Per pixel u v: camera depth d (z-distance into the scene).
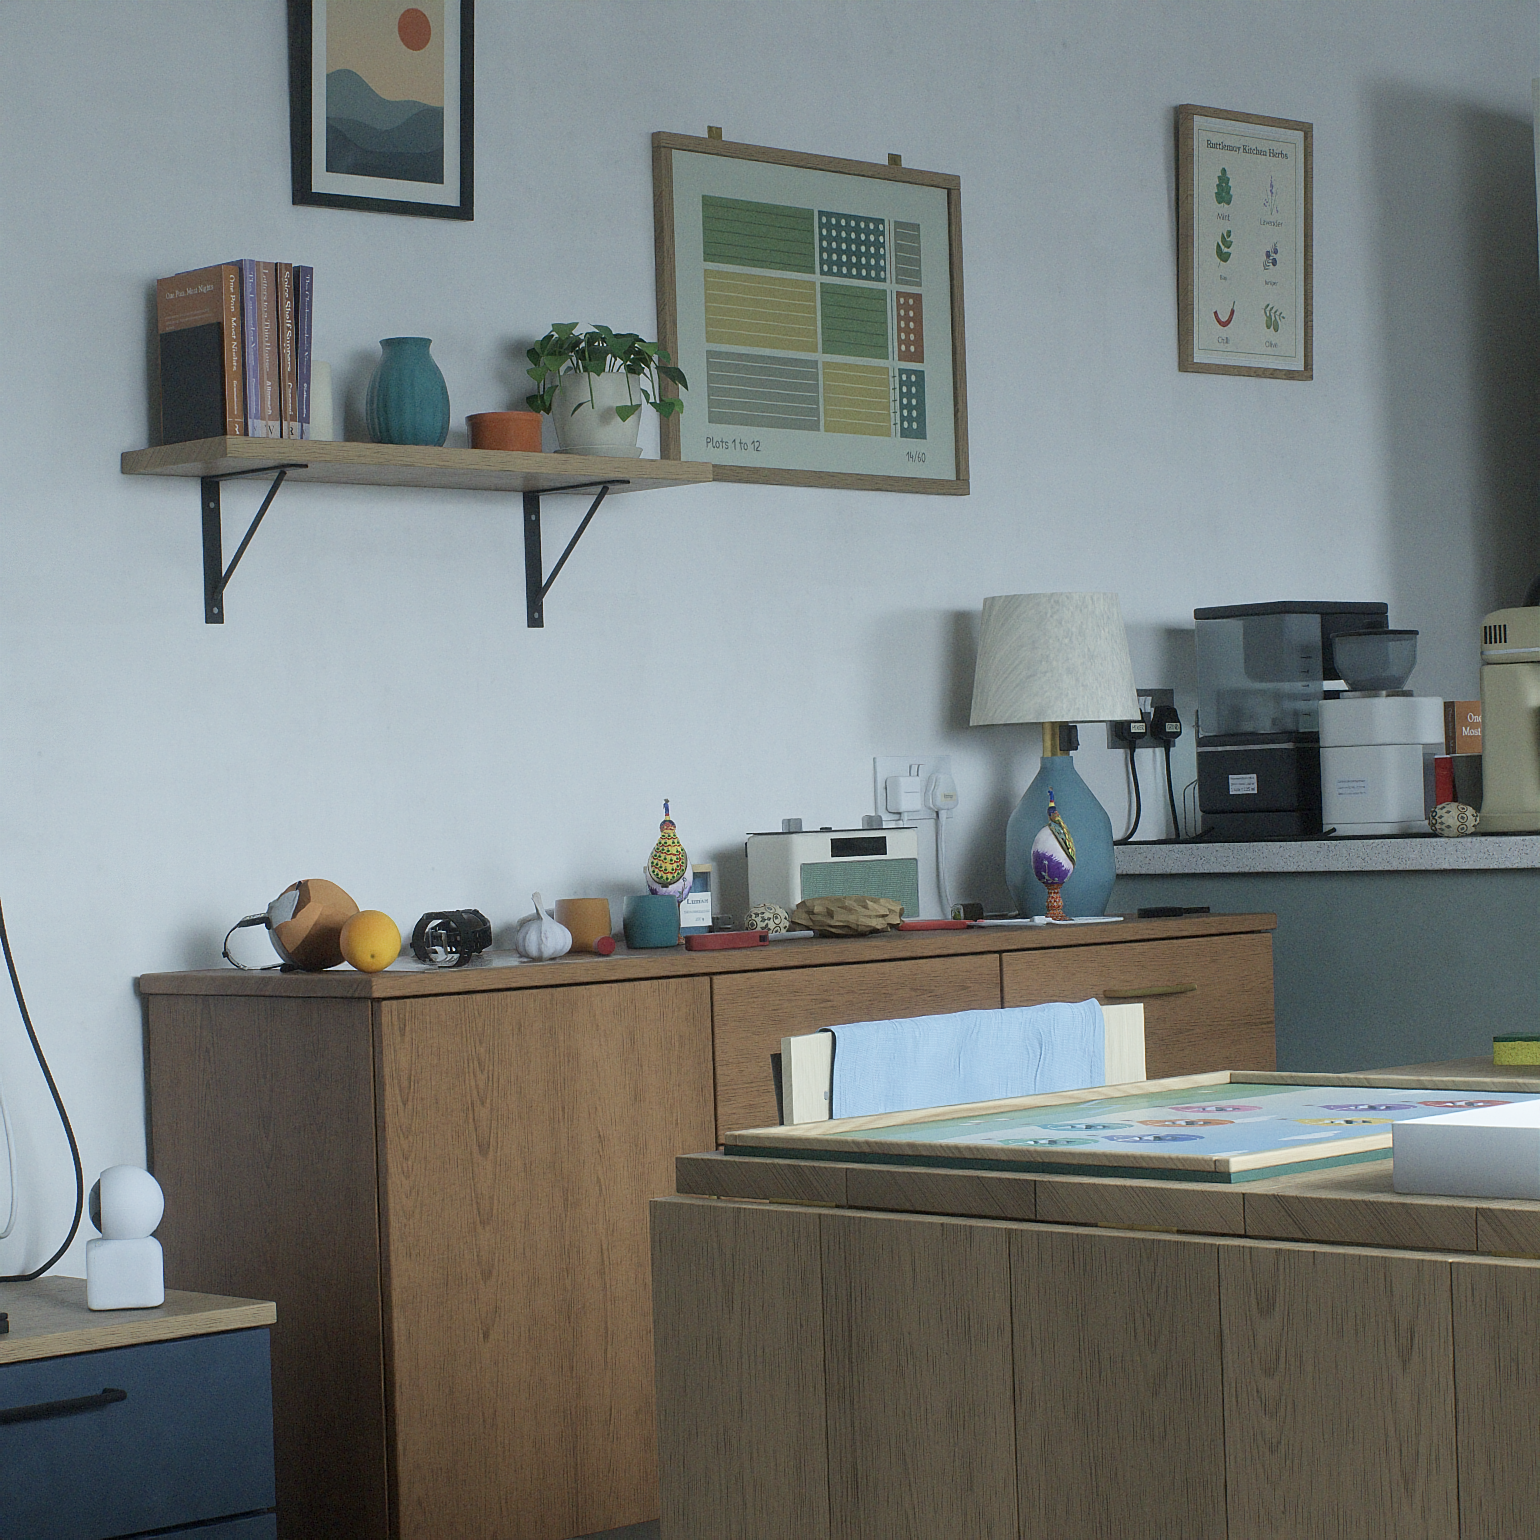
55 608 4.040
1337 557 5.660
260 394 4.049
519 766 4.499
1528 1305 1.947
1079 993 4.551
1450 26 5.915
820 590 4.872
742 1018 4.148
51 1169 4.015
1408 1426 2.004
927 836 5.001
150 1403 3.596
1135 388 5.336
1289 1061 4.984
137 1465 3.583
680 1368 2.421
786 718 4.821
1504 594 5.970
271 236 4.261
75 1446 3.534
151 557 4.131
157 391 4.143
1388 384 5.766
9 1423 3.484
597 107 4.621
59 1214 4.020
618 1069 4.016
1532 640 4.807
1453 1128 2.051
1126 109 5.341
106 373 4.096
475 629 4.457
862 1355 2.301
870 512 4.943
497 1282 3.887
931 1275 2.258
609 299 4.626
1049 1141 2.391
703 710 4.717
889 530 4.967
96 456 4.084
